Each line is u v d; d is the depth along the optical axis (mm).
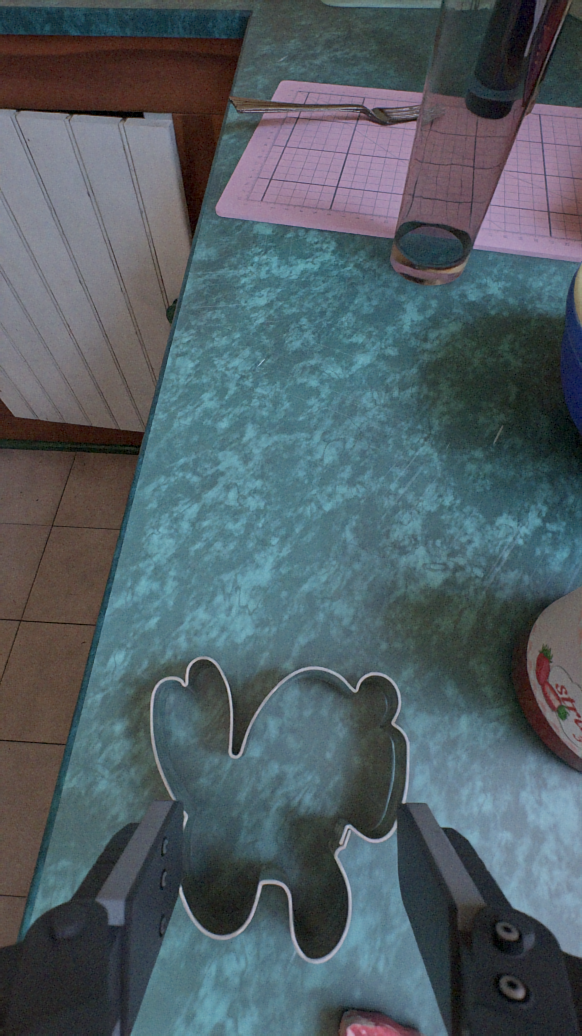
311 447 224
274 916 140
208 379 246
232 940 138
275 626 183
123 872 84
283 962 135
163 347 908
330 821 152
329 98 398
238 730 165
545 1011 57
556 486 213
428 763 160
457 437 227
